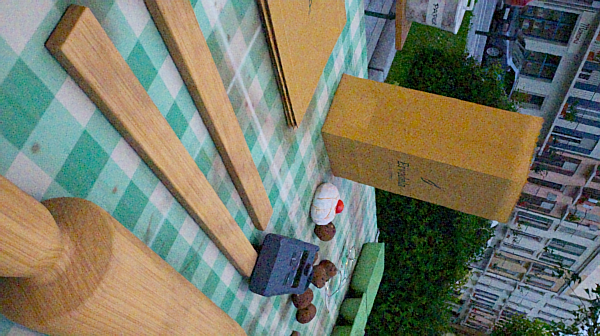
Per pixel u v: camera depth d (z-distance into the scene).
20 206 0.175
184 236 0.366
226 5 0.338
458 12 2.225
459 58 4.992
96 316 0.212
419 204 4.359
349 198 0.838
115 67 0.244
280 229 0.556
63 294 0.202
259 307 0.560
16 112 0.212
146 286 0.235
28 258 0.184
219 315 0.339
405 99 0.600
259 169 0.459
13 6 0.199
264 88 0.424
